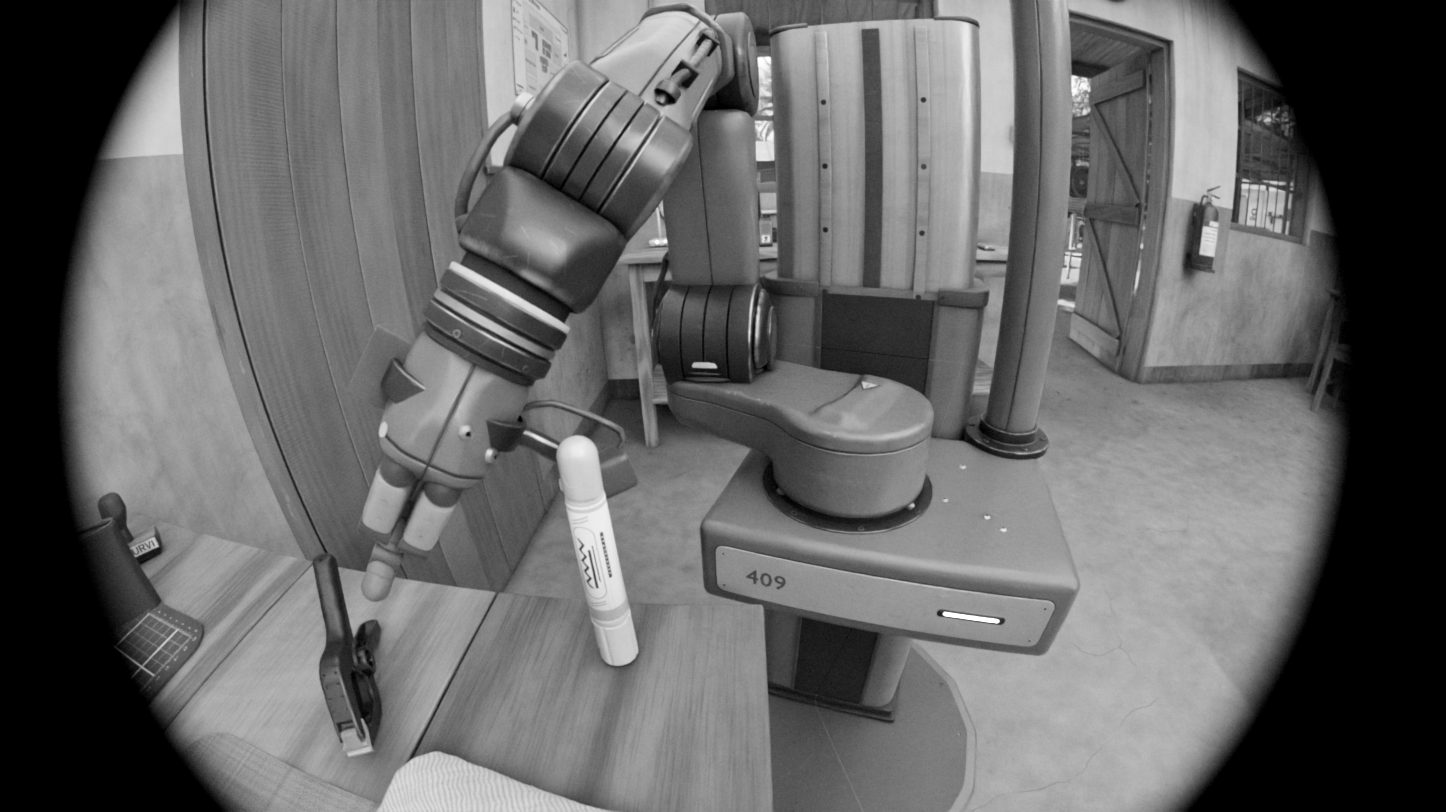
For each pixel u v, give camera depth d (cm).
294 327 58.8
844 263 44.3
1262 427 164.2
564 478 18.7
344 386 69.9
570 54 179.3
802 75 39.3
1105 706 72.3
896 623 31.3
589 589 20.7
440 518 17.2
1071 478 155.1
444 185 99.3
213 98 38.6
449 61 94.6
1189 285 206.8
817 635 61.9
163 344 36.7
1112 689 75.4
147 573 24.0
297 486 58.3
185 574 25.1
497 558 121.8
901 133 37.9
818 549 32.2
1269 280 197.1
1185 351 221.3
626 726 19.3
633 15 184.1
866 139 39.1
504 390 17.9
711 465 186.9
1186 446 162.0
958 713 60.9
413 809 12.9
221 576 25.8
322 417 64.6
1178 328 216.8
